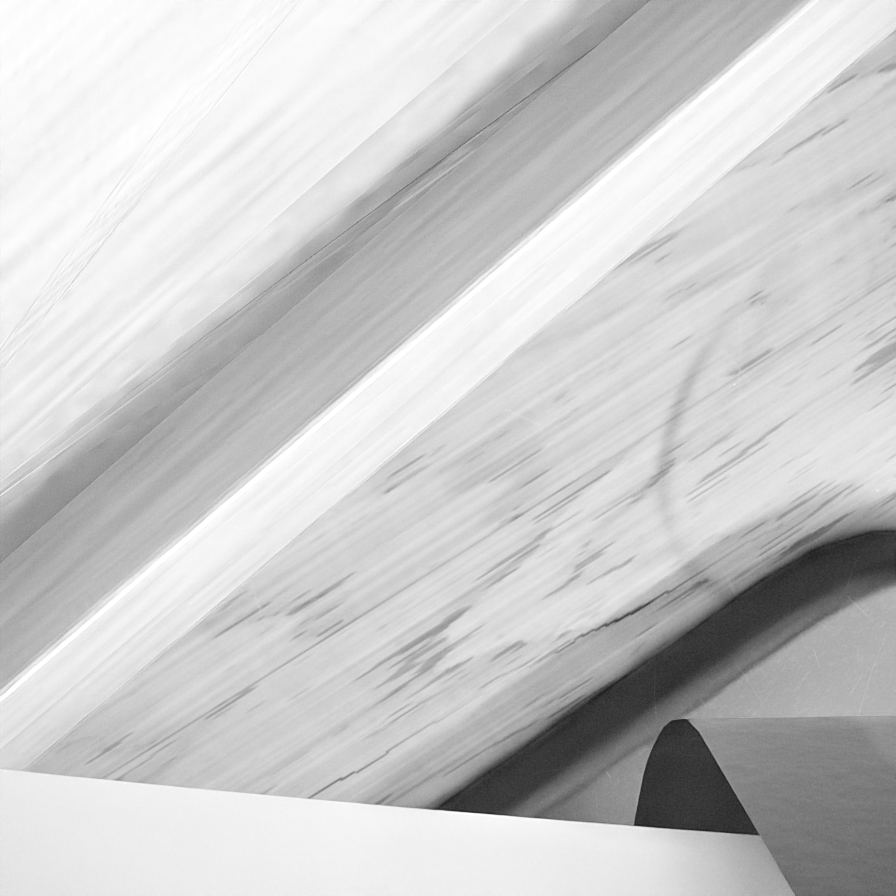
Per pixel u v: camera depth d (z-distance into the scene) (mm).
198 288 253
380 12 242
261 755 323
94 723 307
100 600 252
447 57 249
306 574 306
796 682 340
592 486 318
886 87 297
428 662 325
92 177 240
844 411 329
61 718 258
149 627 255
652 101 246
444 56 248
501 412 303
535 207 247
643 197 248
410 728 331
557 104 254
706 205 297
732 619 338
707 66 244
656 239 297
